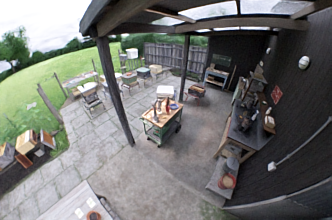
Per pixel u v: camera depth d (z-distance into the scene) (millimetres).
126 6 541
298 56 840
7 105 3474
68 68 8799
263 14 1012
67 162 1825
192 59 5296
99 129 2724
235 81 4267
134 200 1431
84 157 2000
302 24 616
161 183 1700
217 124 2910
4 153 975
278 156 791
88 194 911
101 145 2313
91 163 1911
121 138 2523
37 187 1183
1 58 11058
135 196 1489
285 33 1246
